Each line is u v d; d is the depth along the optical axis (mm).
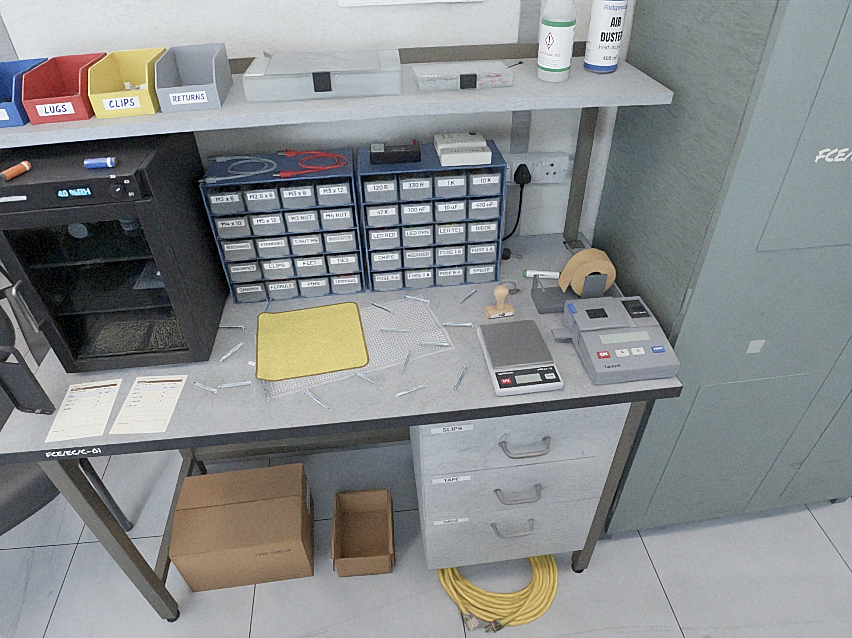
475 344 1148
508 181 1355
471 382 1062
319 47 1145
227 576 1553
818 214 963
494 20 1152
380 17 1122
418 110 931
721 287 1049
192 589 1572
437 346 1142
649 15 1098
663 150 1103
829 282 1076
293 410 1014
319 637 1486
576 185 1359
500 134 1314
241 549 1475
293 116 912
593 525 1439
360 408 1015
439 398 1031
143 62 1002
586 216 1488
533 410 1032
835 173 912
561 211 1469
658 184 1137
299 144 1271
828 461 1518
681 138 1033
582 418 1124
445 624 1509
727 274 1030
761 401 1293
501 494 1241
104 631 1494
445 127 1287
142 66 1006
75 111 897
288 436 996
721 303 1076
